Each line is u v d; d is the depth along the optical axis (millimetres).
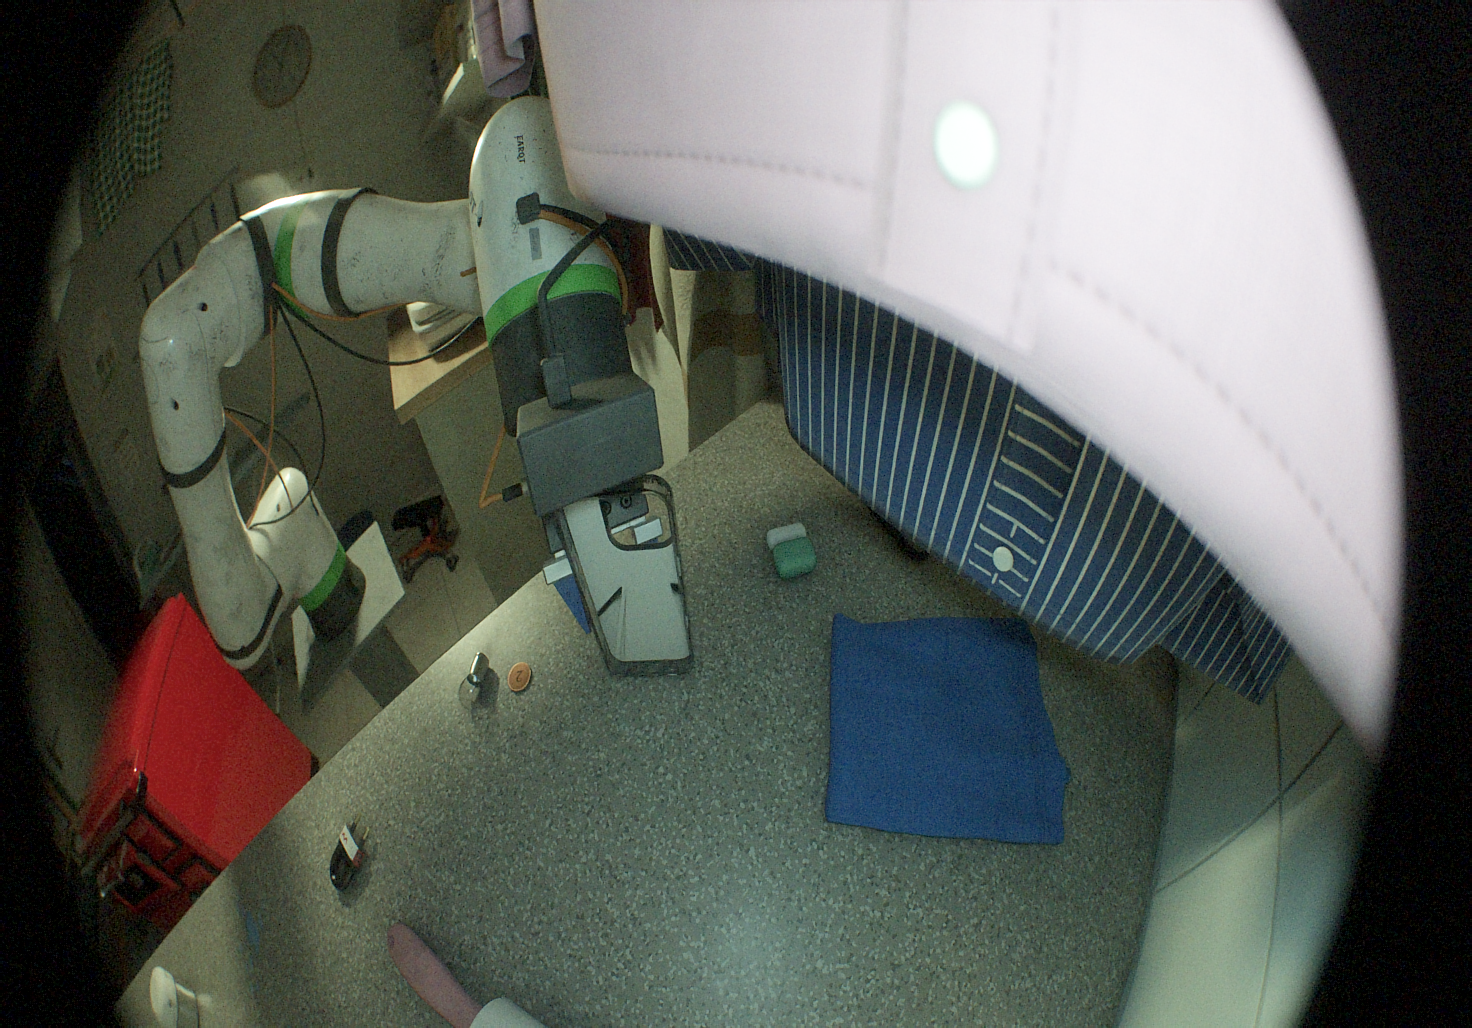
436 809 271
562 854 256
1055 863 201
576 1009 193
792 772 283
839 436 206
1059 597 139
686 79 72
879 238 58
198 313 160
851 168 58
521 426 173
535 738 310
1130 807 199
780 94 60
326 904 203
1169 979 84
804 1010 188
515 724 318
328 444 1472
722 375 700
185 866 323
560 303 231
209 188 555
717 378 710
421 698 333
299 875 210
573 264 232
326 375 1360
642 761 297
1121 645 123
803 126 60
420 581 1723
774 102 62
